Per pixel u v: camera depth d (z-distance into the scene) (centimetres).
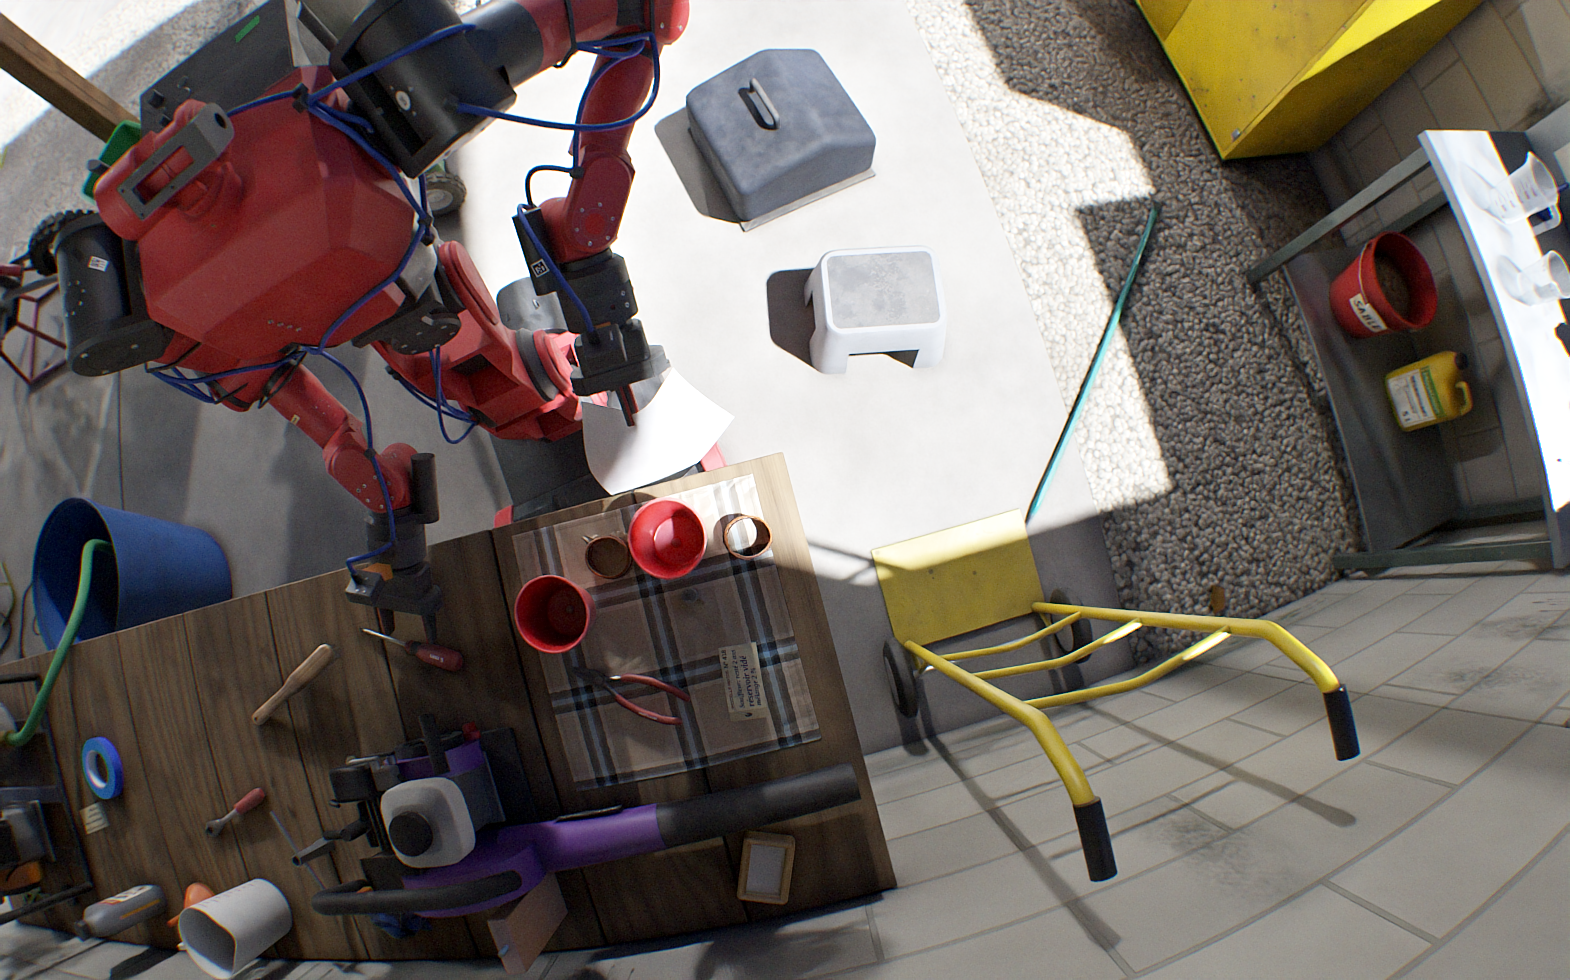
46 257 159.0
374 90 51.1
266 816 97.8
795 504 104.3
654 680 99.8
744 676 100.8
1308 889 57.7
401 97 50.2
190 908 79.1
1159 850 81.4
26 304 199.3
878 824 97.9
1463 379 156.6
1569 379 97.9
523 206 72.1
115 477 187.9
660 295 192.4
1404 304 155.9
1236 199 196.1
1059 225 194.5
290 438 188.6
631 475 101.4
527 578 103.1
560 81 203.0
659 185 197.0
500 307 157.3
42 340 196.4
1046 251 193.4
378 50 47.2
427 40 47.1
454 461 187.0
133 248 50.7
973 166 197.1
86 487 187.6
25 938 83.2
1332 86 148.8
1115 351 189.3
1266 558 181.0
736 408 188.0
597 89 71.6
